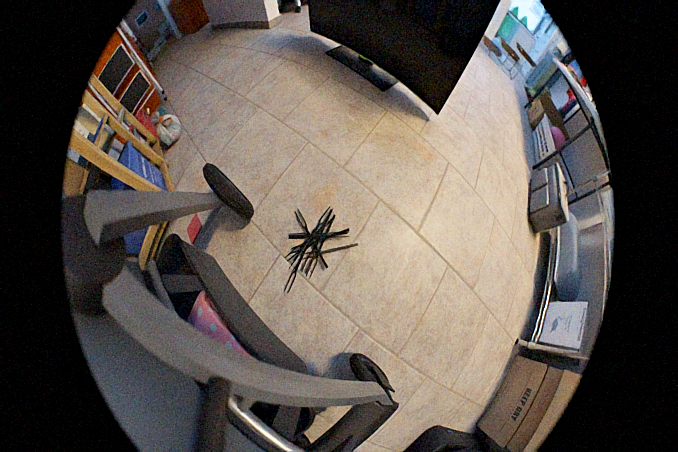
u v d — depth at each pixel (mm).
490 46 856
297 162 600
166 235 542
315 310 501
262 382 107
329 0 495
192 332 88
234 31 950
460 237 546
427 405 412
